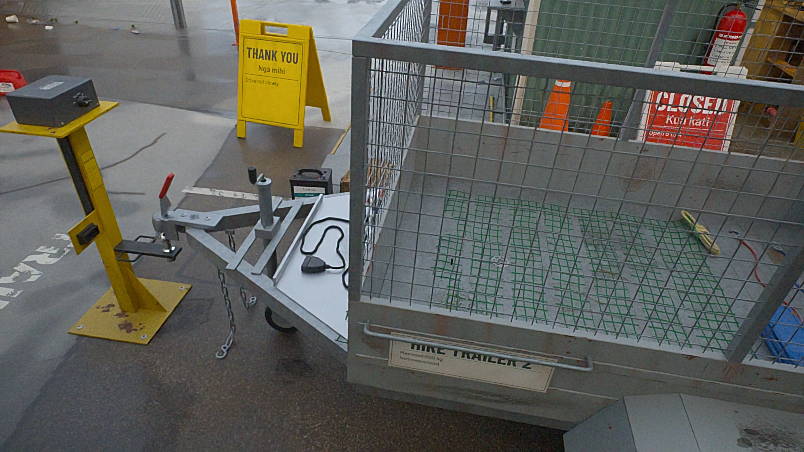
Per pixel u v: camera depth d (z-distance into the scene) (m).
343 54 5.956
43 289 2.491
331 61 5.716
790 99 0.845
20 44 5.919
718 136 3.190
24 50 5.730
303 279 1.790
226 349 2.199
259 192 1.882
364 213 1.141
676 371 1.224
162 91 4.784
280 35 3.765
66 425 1.886
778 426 1.198
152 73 5.202
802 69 4.026
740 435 1.171
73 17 7.067
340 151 3.751
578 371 1.208
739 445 1.149
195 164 3.604
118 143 3.846
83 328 2.274
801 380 1.177
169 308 2.393
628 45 3.445
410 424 1.931
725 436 1.166
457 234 2.053
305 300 1.704
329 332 1.601
